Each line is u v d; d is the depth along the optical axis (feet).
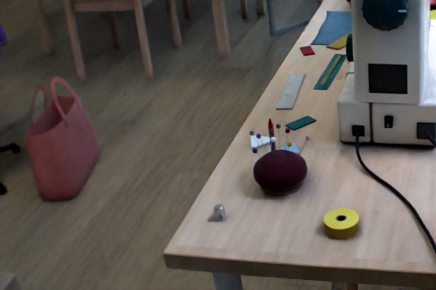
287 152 3.154
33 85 10.271
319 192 3.133
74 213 7.128
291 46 11.383
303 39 4.907
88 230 6.853
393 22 3.026
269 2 11.497
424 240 2.803
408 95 3.314
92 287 6.063
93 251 6.541
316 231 2.869
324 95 4.056
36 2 10.836
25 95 9.939
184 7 12.689
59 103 7.843
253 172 3.127
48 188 7.218
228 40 10.985
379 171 3.287
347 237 2.825
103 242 6.673
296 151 3.438
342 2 5.675
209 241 2.813
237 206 3.040
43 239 6.709
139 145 8.454
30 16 13.560
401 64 3.228
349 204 3.043
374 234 2.845
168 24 12.620
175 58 11.054
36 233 6.800
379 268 2.651
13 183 7.682
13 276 1.982
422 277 2.640
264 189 3.132
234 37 11.853
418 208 3.007
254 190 3.155
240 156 3.435
